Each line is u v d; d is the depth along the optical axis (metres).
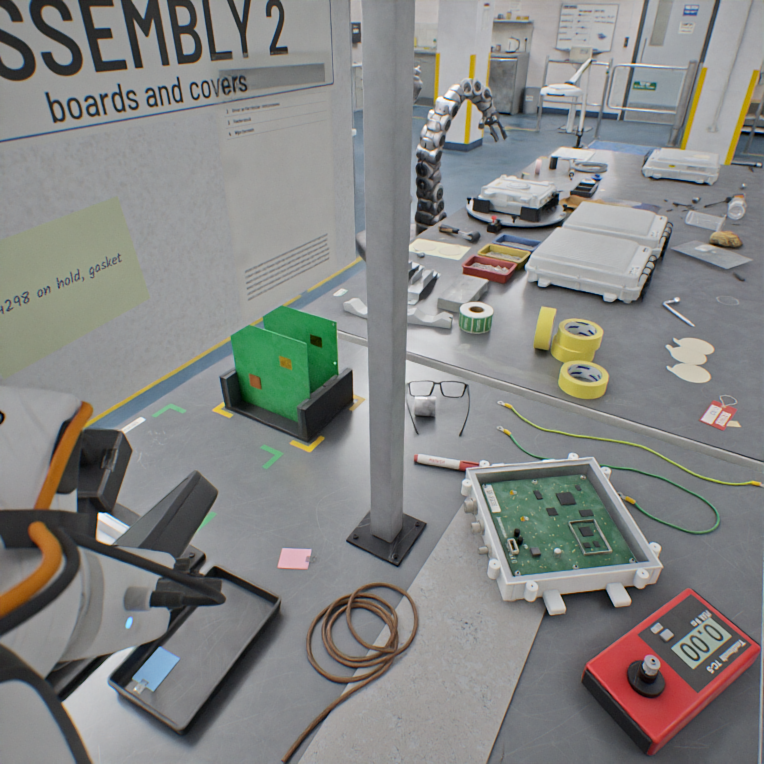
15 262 0.323
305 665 0.760
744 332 1.548
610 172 3.009
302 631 0.801
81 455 0.299
